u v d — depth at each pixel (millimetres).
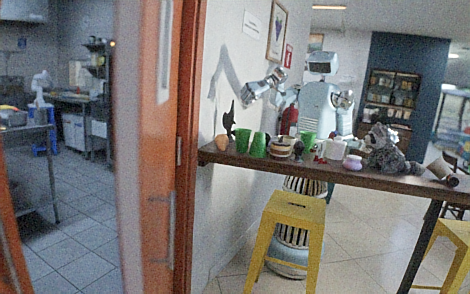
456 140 8134
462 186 1019
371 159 1170
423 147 4956
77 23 4212
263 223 1248
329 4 3815
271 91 1417
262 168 1093
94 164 3669
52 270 1610
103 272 1687
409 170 1111
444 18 3404
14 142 1847
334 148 1211
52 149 3784
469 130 7468
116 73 347
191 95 1001
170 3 562
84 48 4237
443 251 2342
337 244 2358
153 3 389
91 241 1990
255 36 1591
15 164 3275
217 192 1581
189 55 948
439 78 4583
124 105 362
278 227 1907
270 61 1909
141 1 327
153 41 423
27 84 4303
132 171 391
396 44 4797
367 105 5278
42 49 4393
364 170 1101
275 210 1247
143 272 447
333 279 1888
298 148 1085
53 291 1443
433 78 4631
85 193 2770
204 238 1502
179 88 987
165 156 707
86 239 2004
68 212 2347
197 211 1300
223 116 1355
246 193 2037
